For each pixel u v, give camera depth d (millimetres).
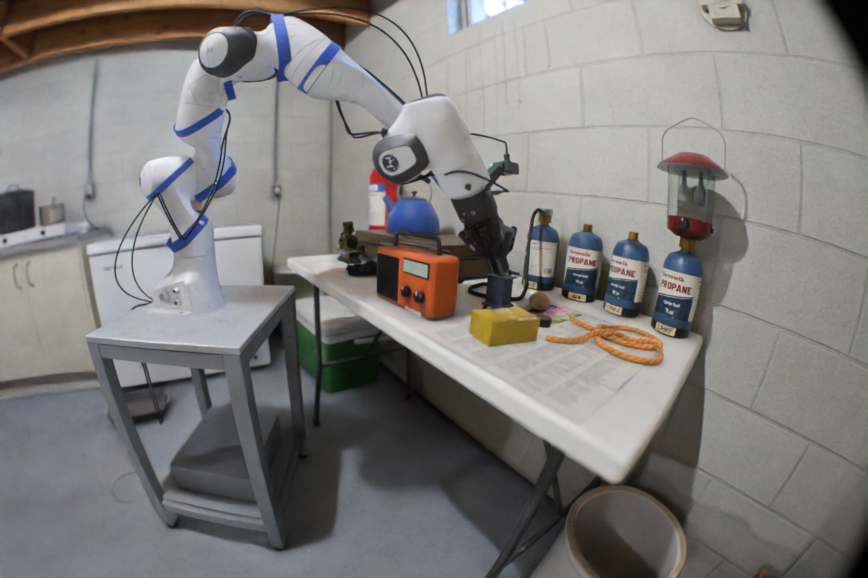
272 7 1249
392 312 616
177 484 817
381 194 1470
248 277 1668
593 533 611
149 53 1450
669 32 359
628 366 379
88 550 598
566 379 361
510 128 920
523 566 688
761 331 346
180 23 1325
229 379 585
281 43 426
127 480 931
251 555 749
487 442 1228
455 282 565
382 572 723
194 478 785
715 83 318
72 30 980
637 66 481
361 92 534
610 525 580
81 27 1005
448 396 1443
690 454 498
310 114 2124
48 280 1187
